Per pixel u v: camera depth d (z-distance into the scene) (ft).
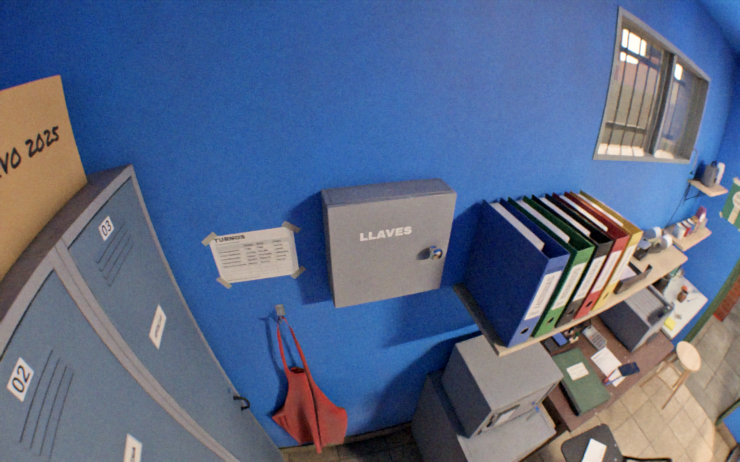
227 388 2.939
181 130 1.738
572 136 2.565
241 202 2.144
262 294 2.664
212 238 2.231
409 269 2.532
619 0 1.770
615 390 3.373
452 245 2.921
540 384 2.986
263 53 1.630
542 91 2.218
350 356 3.522
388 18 1.680
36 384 0.577
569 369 3.796
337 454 5.054
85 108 1.406
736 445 2.458
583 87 2.275
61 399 0.684
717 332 5.966
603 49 2.073
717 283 4.273
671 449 3.633
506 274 2.450
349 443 5.264
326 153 2.115
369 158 2.218
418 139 2.226
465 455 3.160
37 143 0.905
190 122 1.730
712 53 2.321
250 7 1.442
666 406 4.640
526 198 2.751
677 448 3.572
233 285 2.529
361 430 5.071
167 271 2.094
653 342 3.946
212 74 1.609
